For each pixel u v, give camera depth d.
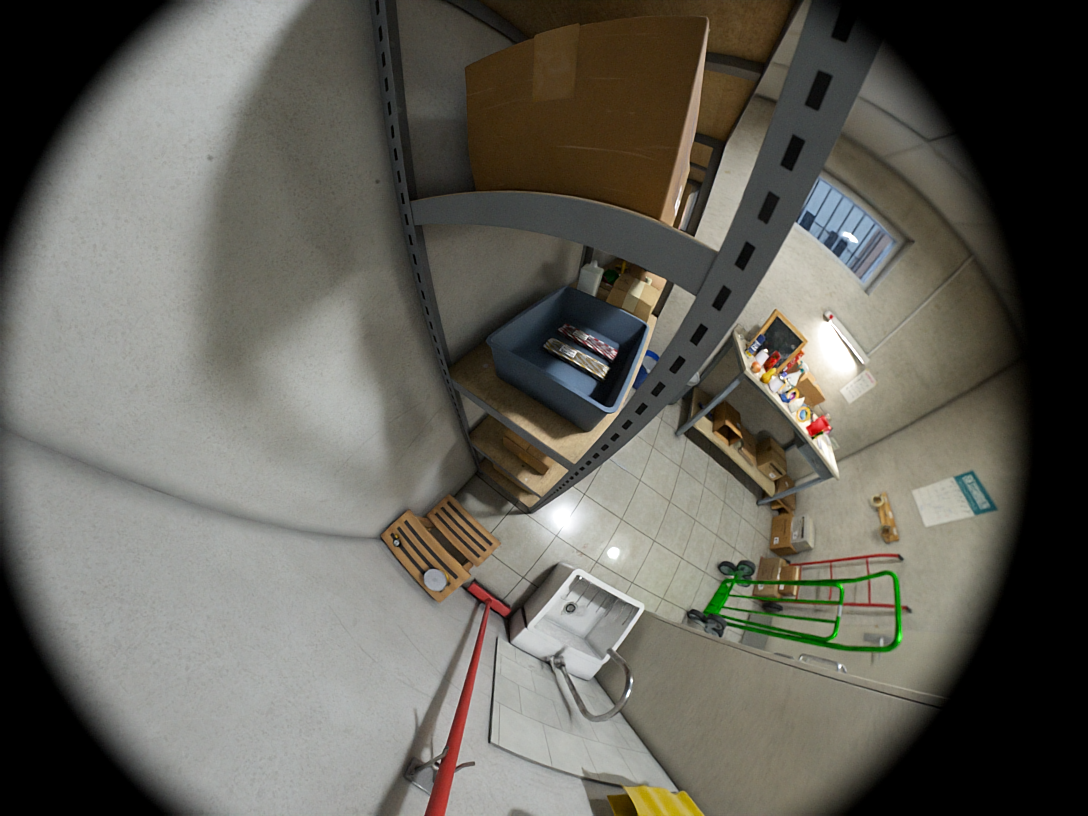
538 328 0.621
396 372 0.437
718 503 1.113
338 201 0.140
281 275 0.142
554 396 0.446
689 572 0.863
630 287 0.636
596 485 1.300
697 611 0.609
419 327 0.420
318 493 0.374
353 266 0.228
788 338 0.552
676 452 1.403
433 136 0.144
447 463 0.923
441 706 0.138
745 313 0.836
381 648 0.219
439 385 0.592
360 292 0.266
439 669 0.252
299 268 0.159
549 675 0.395
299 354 0.228
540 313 0.582
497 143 0.125
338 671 0.101
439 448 0.790
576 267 0.847
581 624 0.773
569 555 1.057
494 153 0.138
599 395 0.523
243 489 0.183
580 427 0.465
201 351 0.079
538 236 0.520
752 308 0.767
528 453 0.779
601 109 0.053
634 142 0.067
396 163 0.143
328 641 0.145
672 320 1.387
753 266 0.056
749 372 0.717
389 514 0.722
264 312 0.146
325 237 0.162
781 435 0.935
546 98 0.059
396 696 0.118
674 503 1.177
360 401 0.389
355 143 0.089
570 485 0.509
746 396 1.154
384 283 0.293
